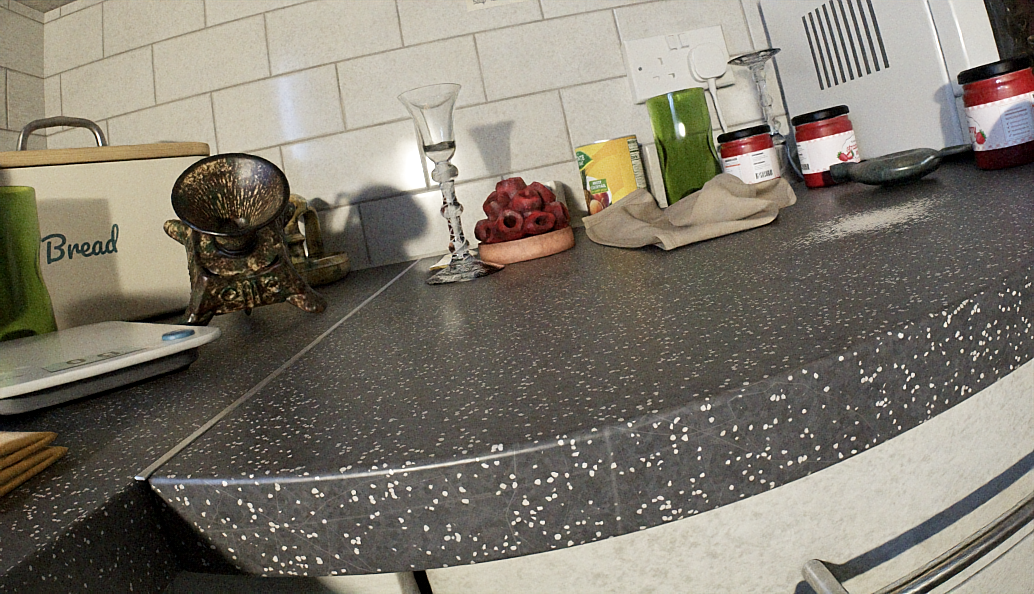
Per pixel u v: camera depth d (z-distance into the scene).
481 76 0.768
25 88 0.696
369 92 0.760
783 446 0.138
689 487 0.136
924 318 0.144
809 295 0.205
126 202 0.494
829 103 0.619
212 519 0.130
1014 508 0.138
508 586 0.167
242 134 0.748
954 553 0.134
